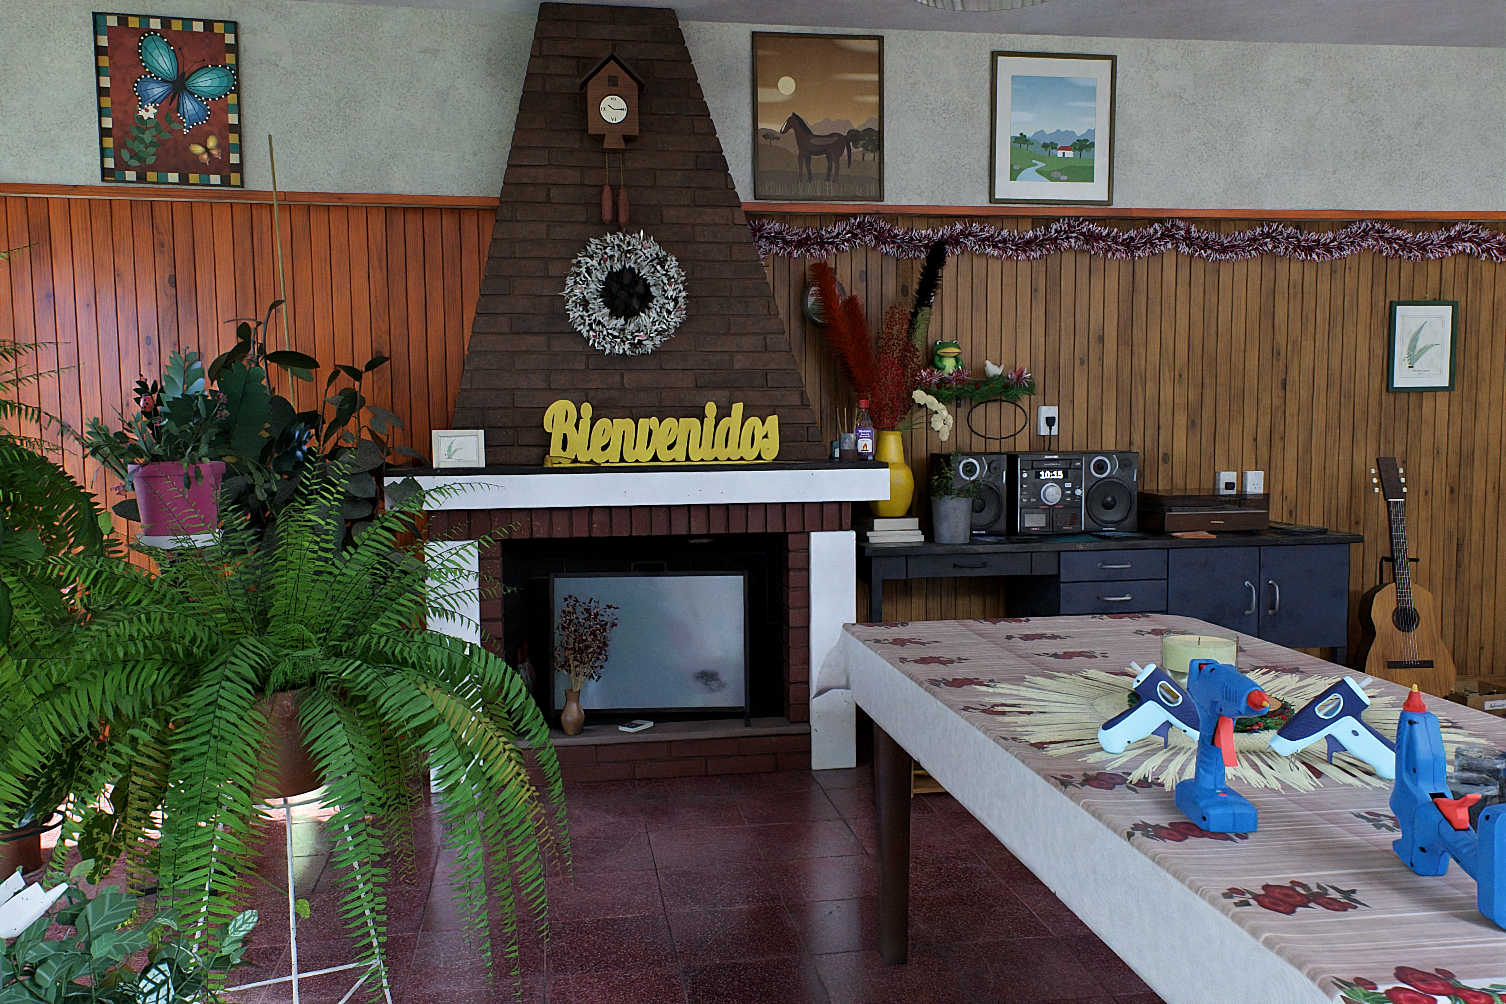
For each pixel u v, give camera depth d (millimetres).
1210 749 1562
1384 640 4963
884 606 5024
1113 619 2992
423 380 4662
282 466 3688
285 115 4403
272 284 4551
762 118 4667
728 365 4380
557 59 4366
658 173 4393
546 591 4725
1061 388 5078
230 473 3783
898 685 2460
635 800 4065
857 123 4727
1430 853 1369
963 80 4792
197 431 3474
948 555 4462
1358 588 5363
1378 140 5092
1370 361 5294
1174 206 4971
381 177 4470
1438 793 1388
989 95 4814
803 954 2924
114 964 1302
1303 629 4702
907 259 4932
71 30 4275
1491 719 2046
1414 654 4952
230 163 4376
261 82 4383
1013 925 3080
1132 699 2089
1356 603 5367
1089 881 1604
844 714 4383
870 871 3435
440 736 1940
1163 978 1415
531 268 4295
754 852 3585
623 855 3572
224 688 1877
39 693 2013
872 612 4424
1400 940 1220
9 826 2460
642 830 3779
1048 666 2470
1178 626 2900
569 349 4294
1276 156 5026
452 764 1924
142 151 4328
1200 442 5200
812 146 4705
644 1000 2708
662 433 4229
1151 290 5110
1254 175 5016
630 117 4292
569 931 3064
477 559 4137
